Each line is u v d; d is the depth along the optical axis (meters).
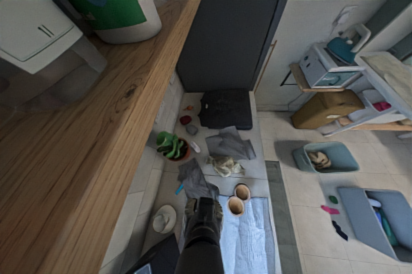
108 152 0.056
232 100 0.655
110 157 0.057
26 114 0.076
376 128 1.150
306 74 0.863
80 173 0.050
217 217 0.153
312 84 0.803
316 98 1.152
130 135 0.069
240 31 0.456
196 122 0.668
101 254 0.053
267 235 0.390
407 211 0.833
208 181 0.501
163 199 0.486
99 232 0.052
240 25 0.437
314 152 1.263
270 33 0.454
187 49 0.540
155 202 0.483
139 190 0.390
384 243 0.772
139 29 0.104
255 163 0.516
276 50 0.910
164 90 0.108
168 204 0.474
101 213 0.053
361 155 1.266
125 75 0.086
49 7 0.059
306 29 0.765
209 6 0.393
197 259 0.076
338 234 0.976
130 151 0.069
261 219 0.414
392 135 1.331
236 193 0.445
